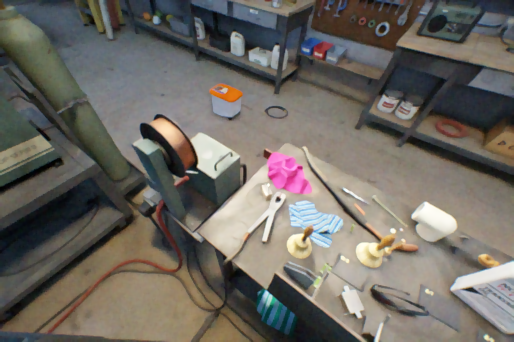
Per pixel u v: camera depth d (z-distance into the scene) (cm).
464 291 63.1
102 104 264.2
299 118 259.1
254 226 75.0
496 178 209.4
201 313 133.1
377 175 207.3
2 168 94.8
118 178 168.0
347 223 79.8
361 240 75.8
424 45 171.8
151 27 367.6
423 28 179.8
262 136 236.8
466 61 162.6
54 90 110.8
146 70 320.1
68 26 411.4
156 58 345.3
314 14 253.4
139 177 168.8
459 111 229.2
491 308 59.5
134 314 131.8
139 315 131.6
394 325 60.7
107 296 137.3
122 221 151.3
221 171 80.5
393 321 61.3
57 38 376.3
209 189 87.8
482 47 170.8
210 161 83.4
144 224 168.5
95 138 137.8
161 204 90.5
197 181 90.8
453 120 228.4
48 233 141.0
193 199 95.3
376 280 67.8
